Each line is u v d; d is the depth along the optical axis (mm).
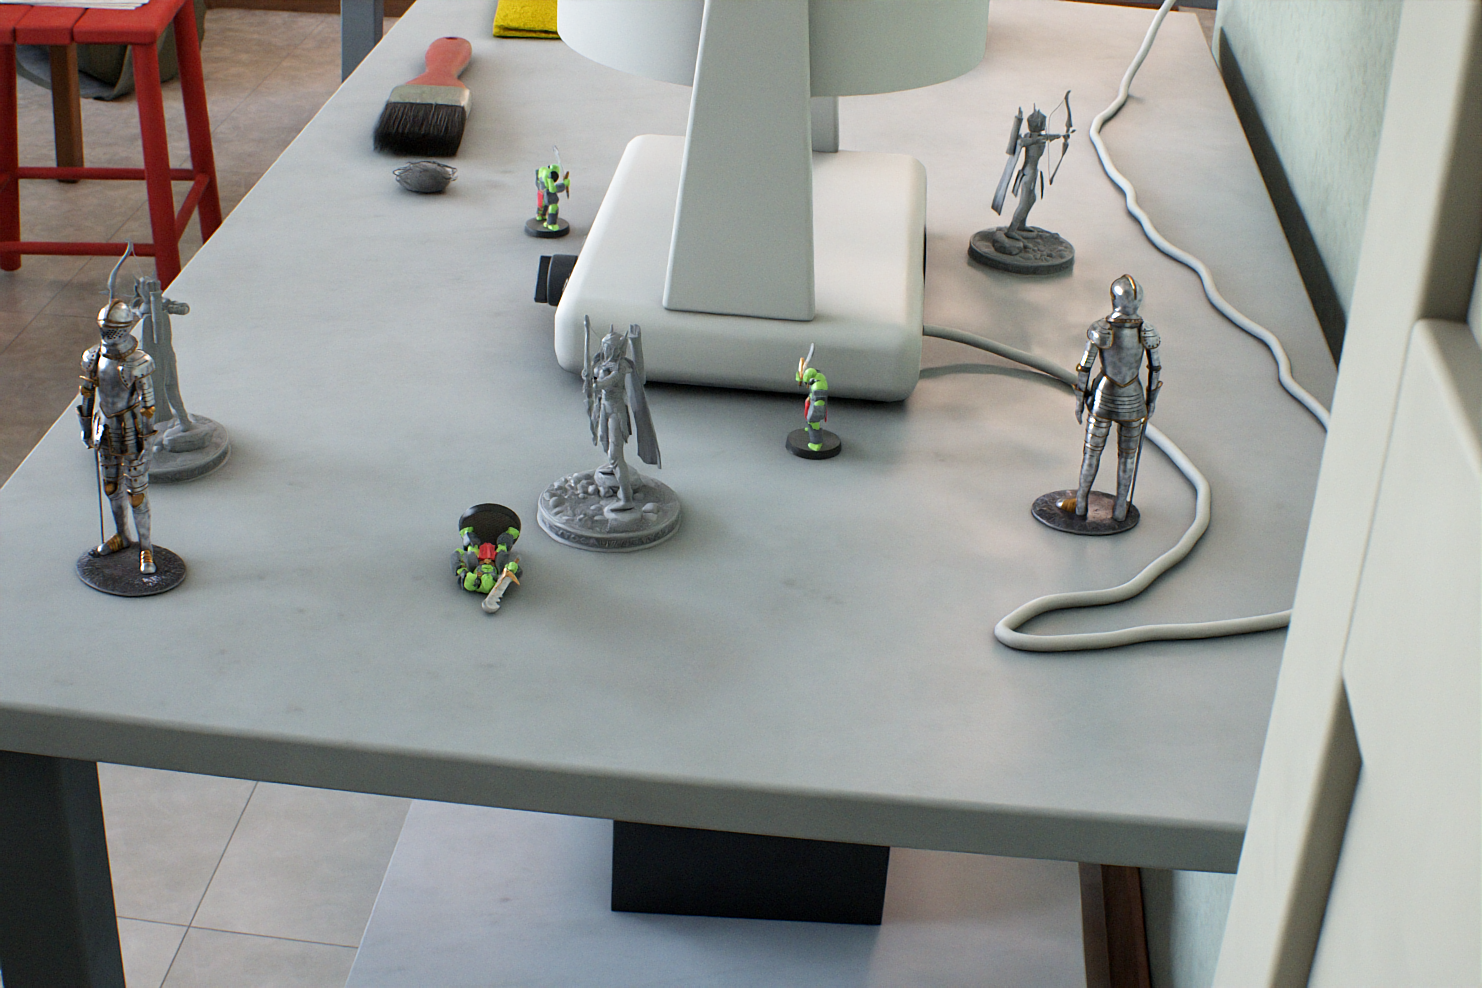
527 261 1147
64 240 3101
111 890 870
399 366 1021
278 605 823
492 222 1195
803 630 830
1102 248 1213
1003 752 763
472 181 1253
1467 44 283
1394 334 311
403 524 886
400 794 752
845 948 1490
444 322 1070
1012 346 1082
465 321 1072
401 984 1428
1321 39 1288
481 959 1457
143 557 833
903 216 1116
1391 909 303
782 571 869
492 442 956
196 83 2828
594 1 986
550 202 1174
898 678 803
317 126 1329
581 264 1038
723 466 948
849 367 993
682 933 1495
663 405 999
